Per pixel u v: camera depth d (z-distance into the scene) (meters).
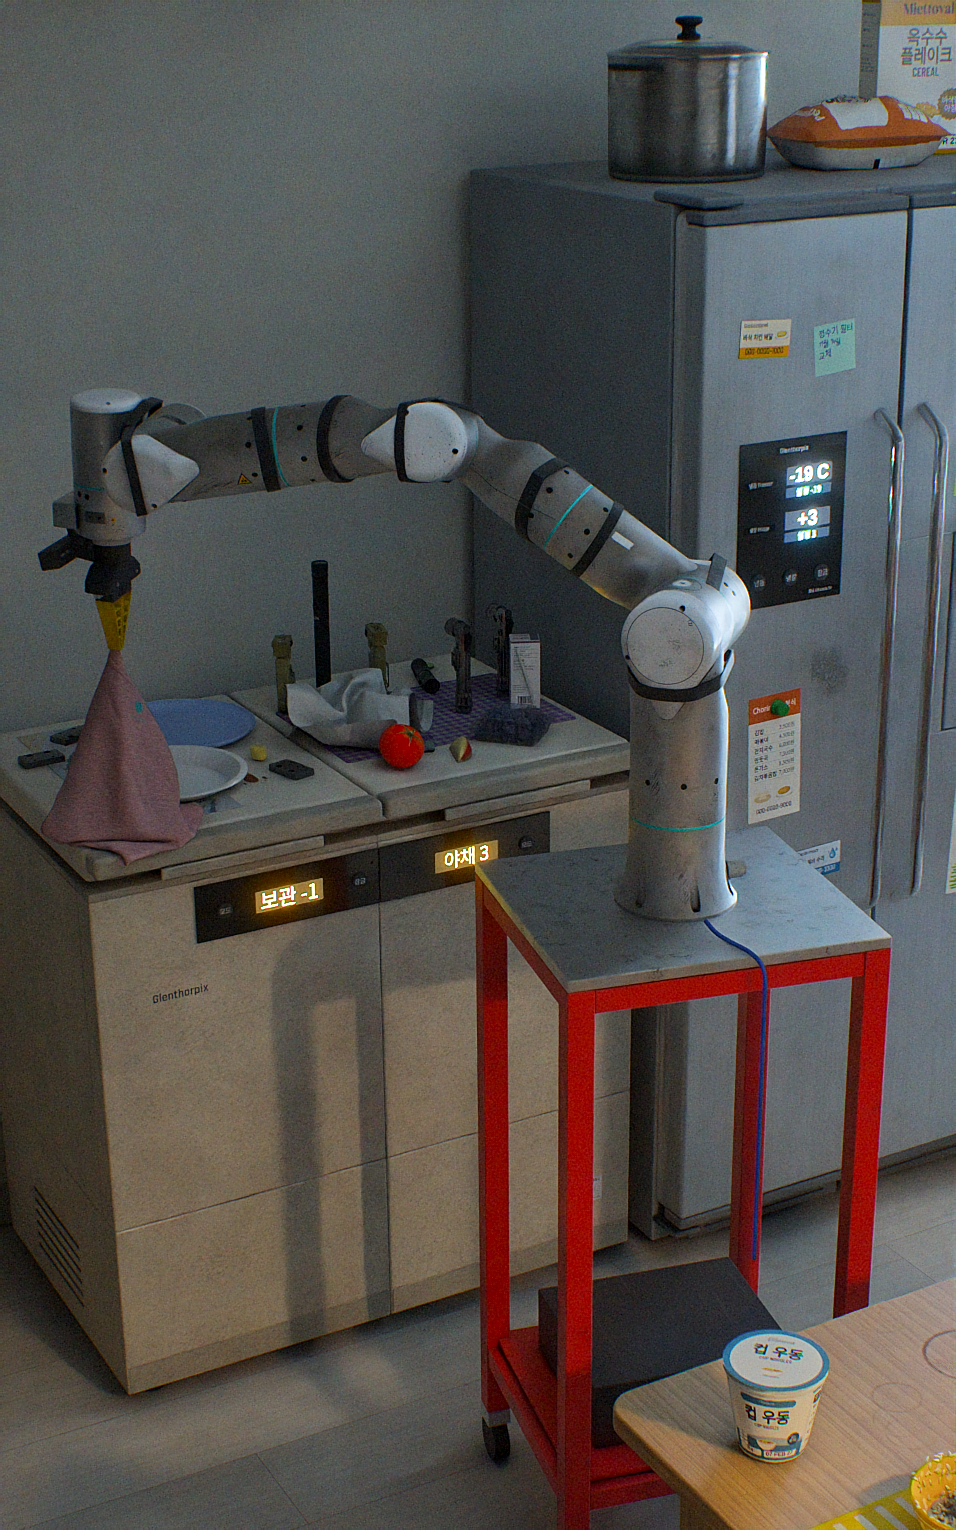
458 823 3.530
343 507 4.004
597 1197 3.903
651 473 3.537
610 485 3.649
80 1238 3.646
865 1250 3.048
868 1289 3.072
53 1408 3.596
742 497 3.469
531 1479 3.416
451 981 3.616
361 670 3.717
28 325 3.636
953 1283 2.566
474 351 3.961
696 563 2.953
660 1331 3.217
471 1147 3.739
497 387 3.913
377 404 3.974
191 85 3.641
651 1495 3.095
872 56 3.915
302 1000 3.494
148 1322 3.542
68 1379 3.668
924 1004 3.993
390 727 3.532
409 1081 3.638
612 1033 3.807
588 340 3.628
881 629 3.625
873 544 3.621
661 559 2.914
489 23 3.852
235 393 3.841
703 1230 3.983
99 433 3.075
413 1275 3.764
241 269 3.778
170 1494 3.394
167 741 3.663
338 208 3.826
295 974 3.473
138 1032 3.374
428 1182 3.719
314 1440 3.512
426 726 3.700
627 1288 3.320
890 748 3.771
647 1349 3.176
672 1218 3.899
